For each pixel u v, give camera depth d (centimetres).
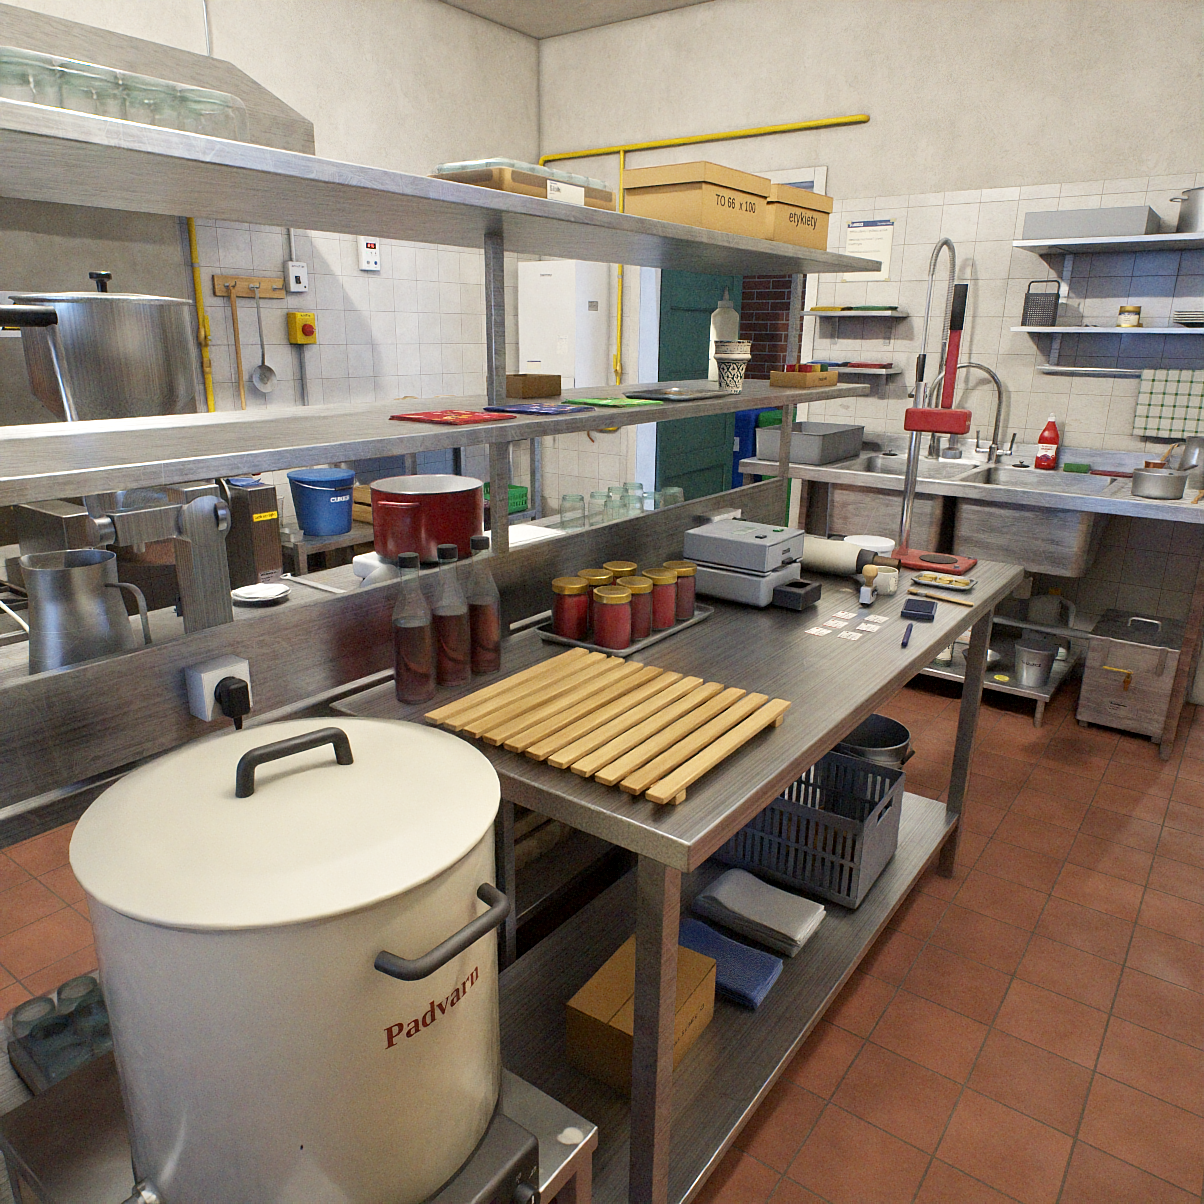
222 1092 73.9
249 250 371.6
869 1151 164.4
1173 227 336.4
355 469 435.2
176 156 84.0
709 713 129.1
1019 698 370.3
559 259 478.2
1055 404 373.3
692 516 214.7
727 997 173.8
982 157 368.9
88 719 108.1
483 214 122.2
